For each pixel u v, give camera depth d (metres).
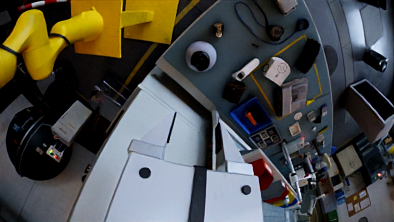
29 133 1.163
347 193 1.391
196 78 0.648
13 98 1.735
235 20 0.437
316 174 1.282
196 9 0.990
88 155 3.072
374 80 0.725
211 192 0.062
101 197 0.268
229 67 0.583
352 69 0.861
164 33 1.171
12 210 0.790
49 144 1.436
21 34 0.146
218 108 0.753
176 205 0.054
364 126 0.780
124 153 0.387
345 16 0.525
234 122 0.808
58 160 1.379
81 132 2.769
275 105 0.666
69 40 0.344
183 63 0.604
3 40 0.719
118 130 0.411
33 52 0.213
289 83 0.561
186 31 0.503
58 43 0.298
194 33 0.503
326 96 0.550
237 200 0.060
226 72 0.602
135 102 0.525
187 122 0.712
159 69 0.781
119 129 0.416
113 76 1.585
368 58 0.590
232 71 0.593
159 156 0.086
